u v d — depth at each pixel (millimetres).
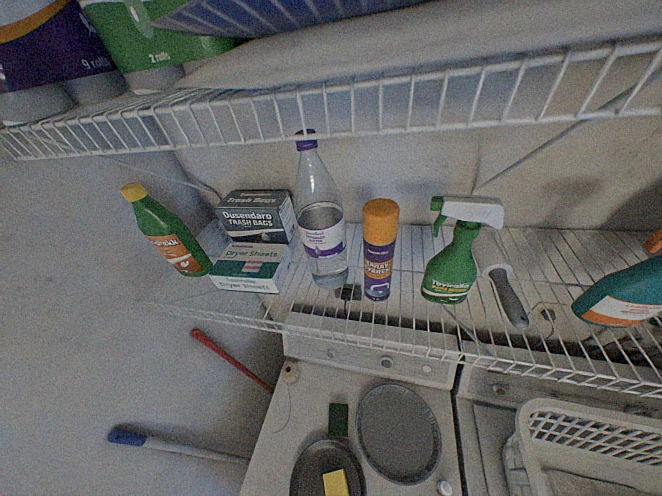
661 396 342
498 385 763
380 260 386
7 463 400
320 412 873
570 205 509
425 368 839
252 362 1153
